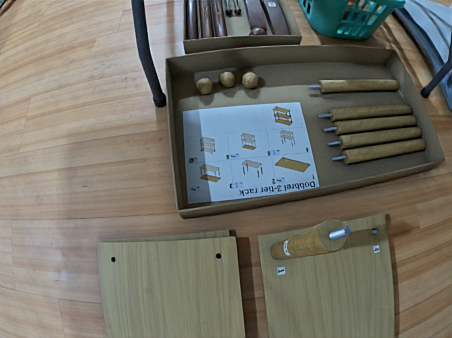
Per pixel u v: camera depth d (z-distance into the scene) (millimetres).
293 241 327
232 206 511
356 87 643
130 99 652
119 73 682
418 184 585
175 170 529
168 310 463
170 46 713
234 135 615
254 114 634
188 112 634
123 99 653
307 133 620
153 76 536
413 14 689
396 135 593
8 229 529
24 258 507
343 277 472
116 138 616
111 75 681
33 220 542
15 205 552
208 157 597
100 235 539
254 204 528
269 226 553
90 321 471
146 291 474
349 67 697
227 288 481
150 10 777
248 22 746
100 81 675
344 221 511
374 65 707
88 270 511
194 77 669
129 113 638
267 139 613
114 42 727
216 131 618
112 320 449
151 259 496
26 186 570
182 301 470
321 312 450
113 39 732
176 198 494
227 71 637
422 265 513
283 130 621
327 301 457
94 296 492
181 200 552
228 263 497
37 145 610
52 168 588
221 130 619
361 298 456
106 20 769
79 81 677
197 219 557
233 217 559
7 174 580
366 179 514
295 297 462
